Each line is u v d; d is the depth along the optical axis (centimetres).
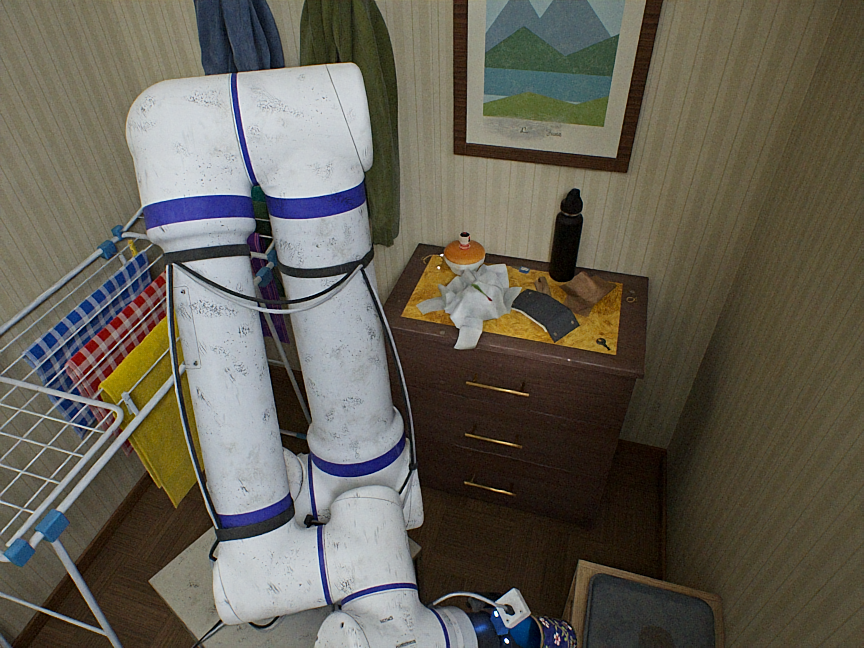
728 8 121.1
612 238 163.6
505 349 147.5
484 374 157.4
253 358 71.3
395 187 161.4
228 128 65.7
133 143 66.4
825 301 98.1
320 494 92.8
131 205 182.2
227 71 148.8
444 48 143.5
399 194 166.9
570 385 150.6
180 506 205.5
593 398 151.2
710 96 132.9
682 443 188.0
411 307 159.9
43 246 154.9
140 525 200.3
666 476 202.8
